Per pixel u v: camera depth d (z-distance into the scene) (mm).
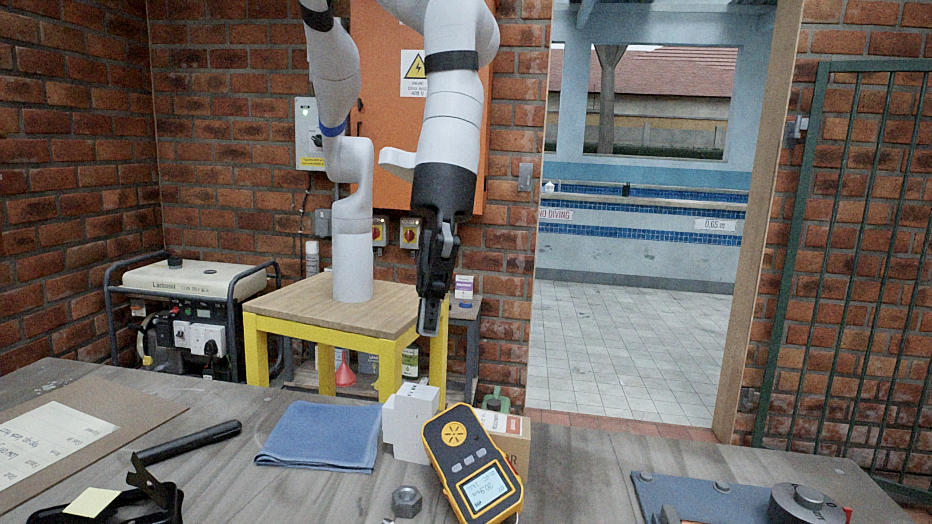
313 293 1156
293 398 762
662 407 2750
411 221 2293
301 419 691
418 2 604
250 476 580
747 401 2234
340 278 1094
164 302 2645
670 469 628
